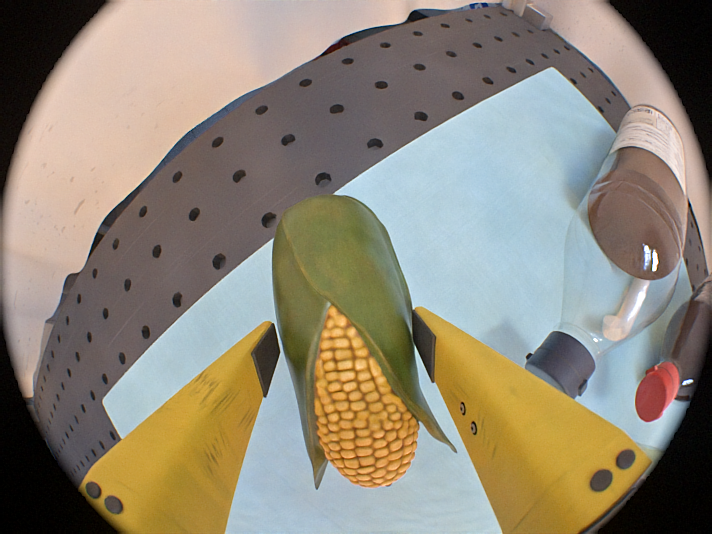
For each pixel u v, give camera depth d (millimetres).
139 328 194
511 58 235
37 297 161
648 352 157
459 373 65
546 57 242
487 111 216
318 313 98
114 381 184
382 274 111
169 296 198
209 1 118
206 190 215
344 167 211
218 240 205
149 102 169
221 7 130
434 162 207
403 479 160
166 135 213
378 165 209
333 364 91
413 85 226
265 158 217
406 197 202
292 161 215
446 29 248
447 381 74
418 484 158
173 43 134
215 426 50
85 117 116
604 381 160
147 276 203
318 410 89
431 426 86
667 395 68
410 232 197
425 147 210
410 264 192
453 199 200
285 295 109
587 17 169
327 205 125
